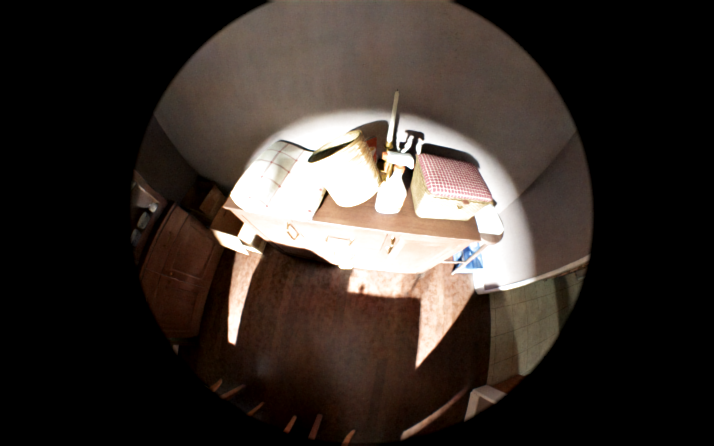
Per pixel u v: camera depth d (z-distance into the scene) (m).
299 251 1.080
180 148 0.782
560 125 0.306
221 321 0.888
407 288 1.203
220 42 0.241
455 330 0.962
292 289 1.166
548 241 0.520
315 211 0.581
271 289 1.145
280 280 1.200
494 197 0.907
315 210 0.582
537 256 0.589
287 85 0.505
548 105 0.280
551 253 0.481
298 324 1.003
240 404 0.434
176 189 0.880
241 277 1.168
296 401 0.594
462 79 0.390
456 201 0.464
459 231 0.562
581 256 0.266
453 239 0.551
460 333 0.939
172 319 0.499
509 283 0.786
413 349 0.904
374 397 0.667
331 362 0.844
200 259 0.954
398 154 0.390
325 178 0.456
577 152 0.285
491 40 0.209
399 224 0.577
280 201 0.595
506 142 0.548
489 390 0.483
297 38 0.324
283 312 1.045
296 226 0.673
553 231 0.490
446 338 0.931
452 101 0.485
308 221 0.580
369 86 0.506
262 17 0.211
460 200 0.463
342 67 0.442
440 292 1.169
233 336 0.837
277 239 0.921
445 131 0.617
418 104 0.538
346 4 0.216
